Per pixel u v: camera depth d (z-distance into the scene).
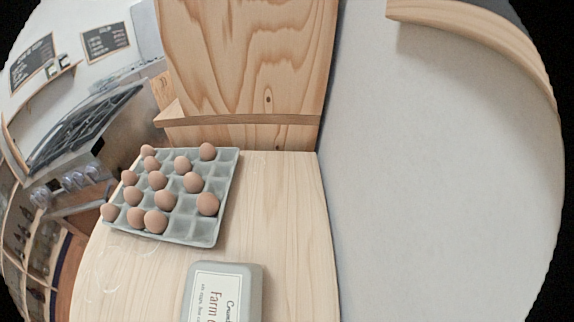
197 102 0.366
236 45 0.270
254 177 0.382
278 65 0.301
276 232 0.291
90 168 0.362
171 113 0.420
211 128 0.426
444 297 0.059
